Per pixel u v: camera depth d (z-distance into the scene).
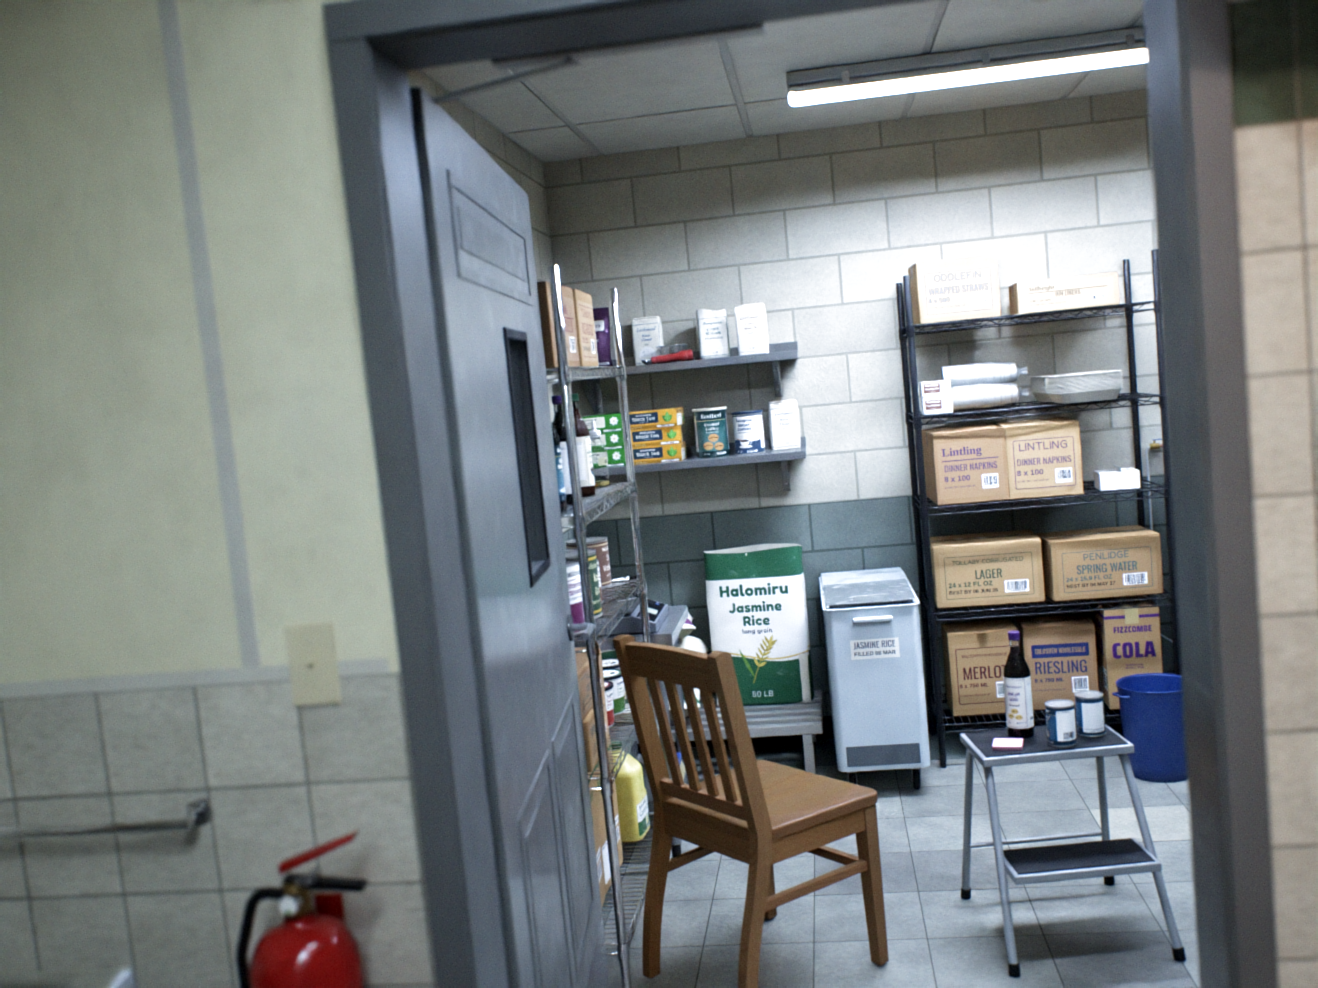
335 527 1.712
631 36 1.721
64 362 1.738
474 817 1.806
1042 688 4.791
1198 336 1.540
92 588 1.768
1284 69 1.497
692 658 3.006
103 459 1.745
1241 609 1.557
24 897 1.833
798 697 5.030
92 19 1.681
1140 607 4.593
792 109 4.574
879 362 5.073
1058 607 5.082
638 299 5.172
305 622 1.732
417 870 1.749
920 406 5.070
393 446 1.676
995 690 4.804
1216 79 1.497
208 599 1.747
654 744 3.286
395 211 1.681
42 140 1.708
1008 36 3.799
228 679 1.753
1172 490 1.700
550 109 4.210
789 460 5.161
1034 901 3.540
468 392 2.004
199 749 1.772
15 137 1.713
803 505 5.173
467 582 1.922
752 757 2.986
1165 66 1.571
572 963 2.552
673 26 1.692
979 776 4.621
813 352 5.103
